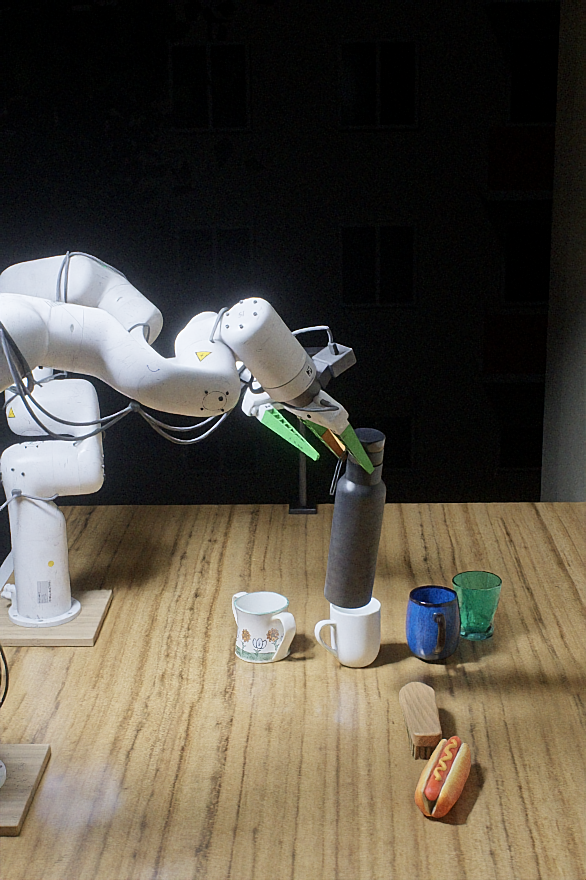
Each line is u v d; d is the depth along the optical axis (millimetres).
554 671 2069
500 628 2230
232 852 1608
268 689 2027
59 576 2232
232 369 1633
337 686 2032
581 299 3691
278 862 1586
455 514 2795
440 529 2707
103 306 2139
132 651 2167
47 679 2073
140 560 2566
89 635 2192
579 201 3708
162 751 1849
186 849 1616
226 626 2257
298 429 2781
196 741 1874
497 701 1976
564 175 3937
